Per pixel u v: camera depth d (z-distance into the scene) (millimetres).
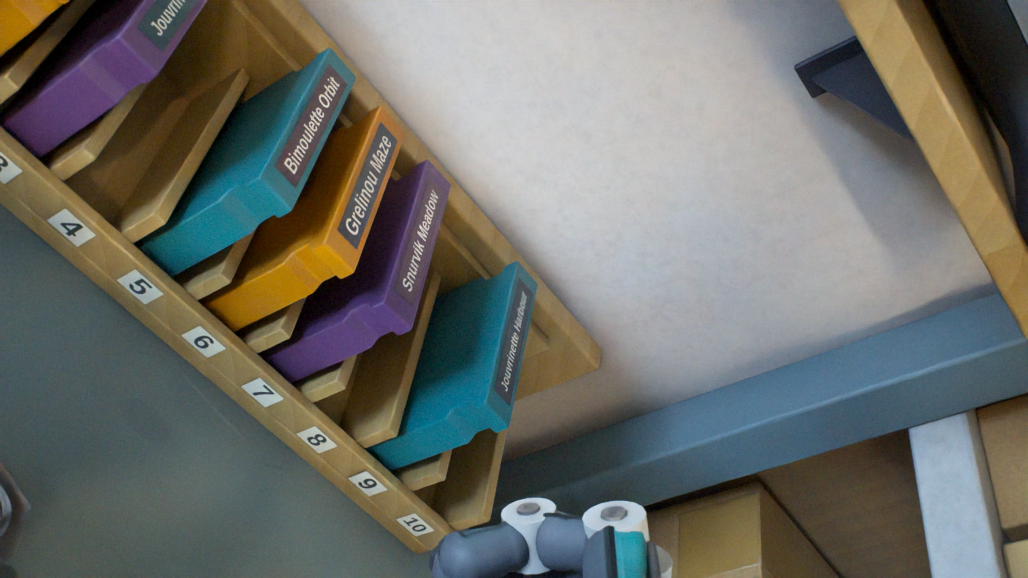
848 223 513
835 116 475
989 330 493
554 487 604
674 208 522
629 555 144
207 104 446
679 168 506
